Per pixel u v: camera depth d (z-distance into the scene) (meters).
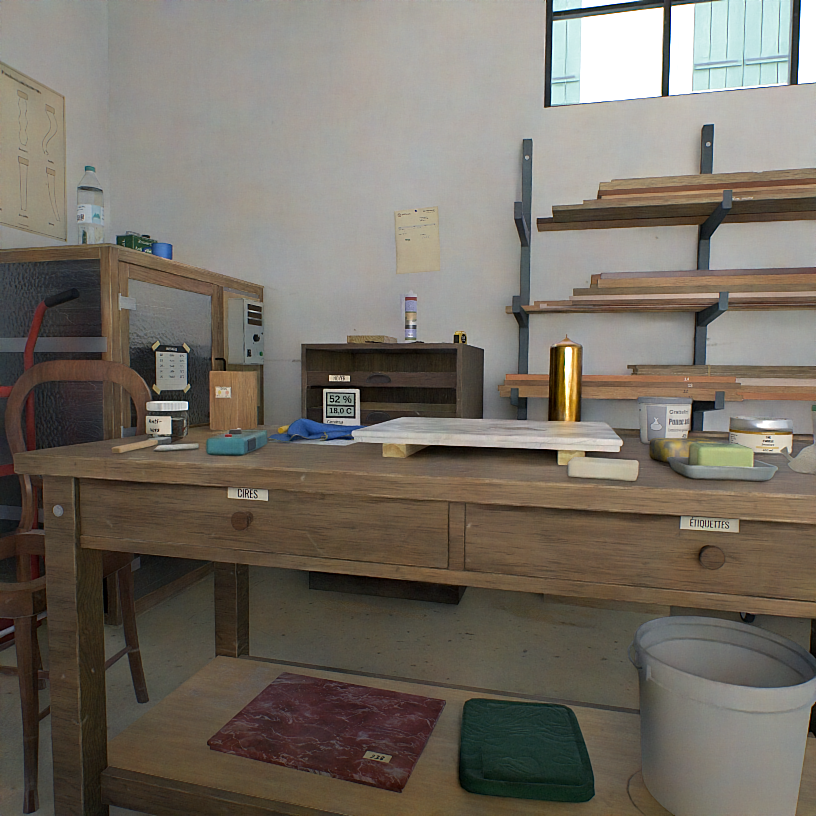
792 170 2.130
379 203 2.931
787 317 2.521
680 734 1.004
